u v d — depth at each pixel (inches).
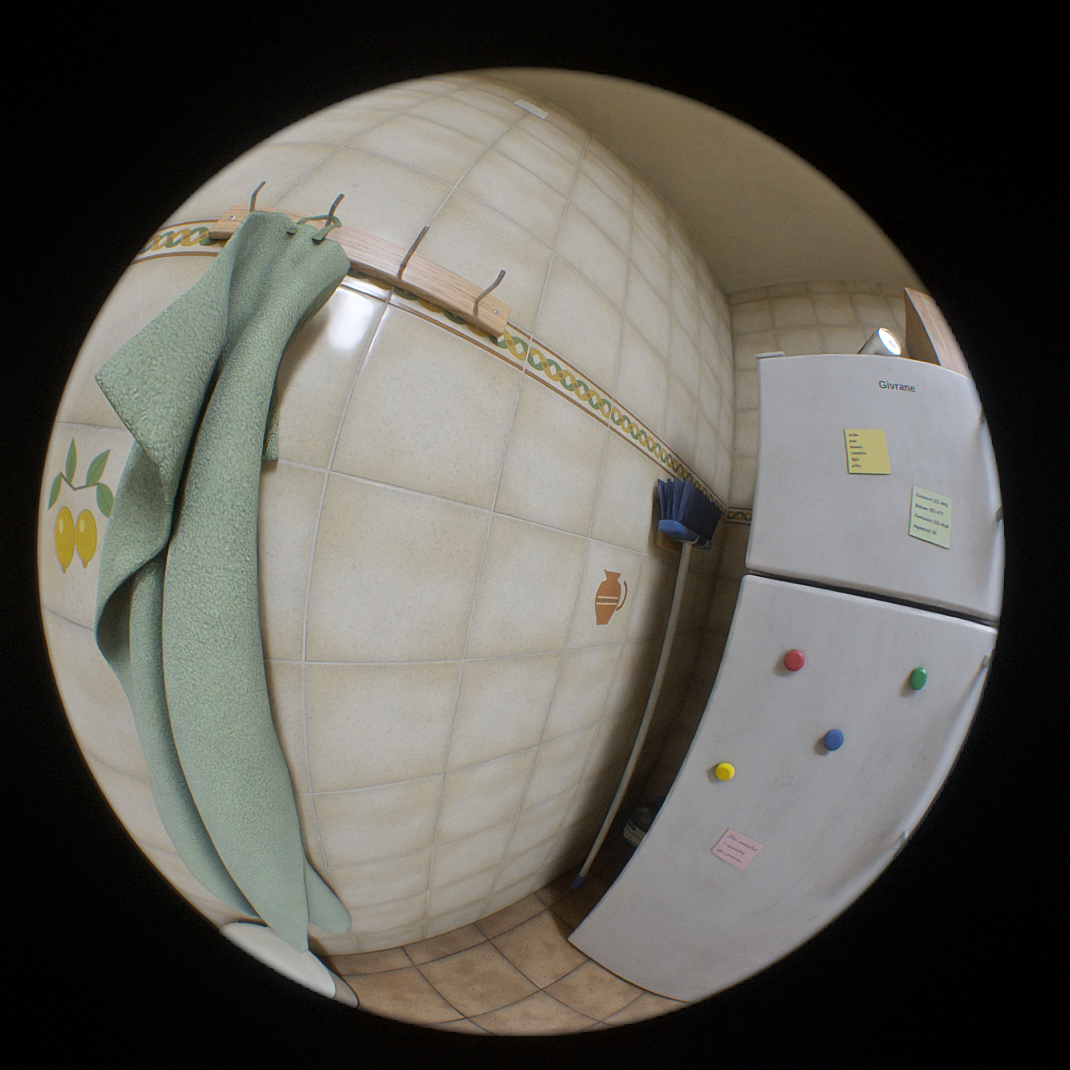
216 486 5.23
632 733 30.85
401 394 11.65
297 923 4.87
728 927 8.57
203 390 4.40
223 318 4.15
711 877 12.37
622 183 18.28
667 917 12.81
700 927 10.25
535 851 24.04
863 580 11.05
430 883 16.10
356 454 11.01
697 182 18.60
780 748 12.85
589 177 15.50
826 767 10.07
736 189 16.52
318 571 10.74
